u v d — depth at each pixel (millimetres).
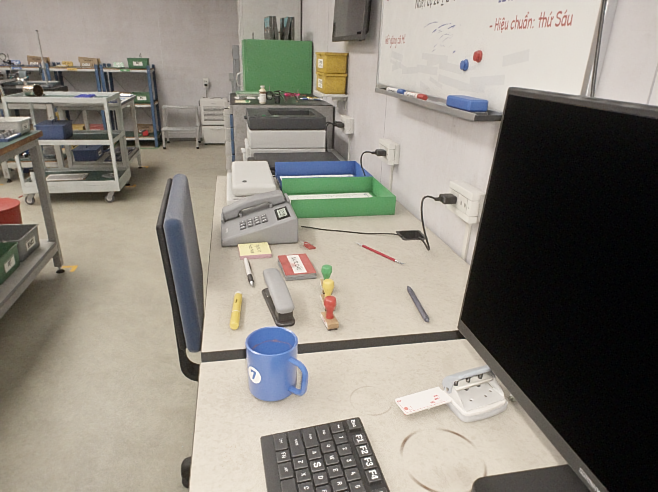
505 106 560
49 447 1543
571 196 451
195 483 553
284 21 3204
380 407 679
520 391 532
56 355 1999
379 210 1473
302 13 3533
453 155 1222
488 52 1012
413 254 1199
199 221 3583
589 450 429
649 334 368
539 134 498
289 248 1214
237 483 554
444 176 1281
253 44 3067
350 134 2269
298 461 562
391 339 854
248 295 977
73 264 2828
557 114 470
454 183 1139
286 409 671
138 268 2800
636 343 380
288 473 548
